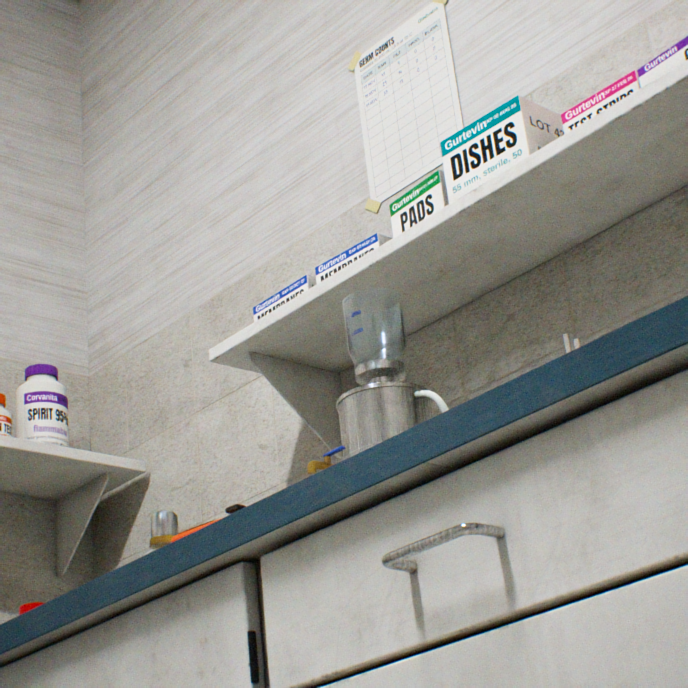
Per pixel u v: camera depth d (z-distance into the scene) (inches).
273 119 106.07
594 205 77.29
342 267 87.10
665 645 42.06
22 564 106.90
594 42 83.79
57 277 119.40
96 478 107.06
